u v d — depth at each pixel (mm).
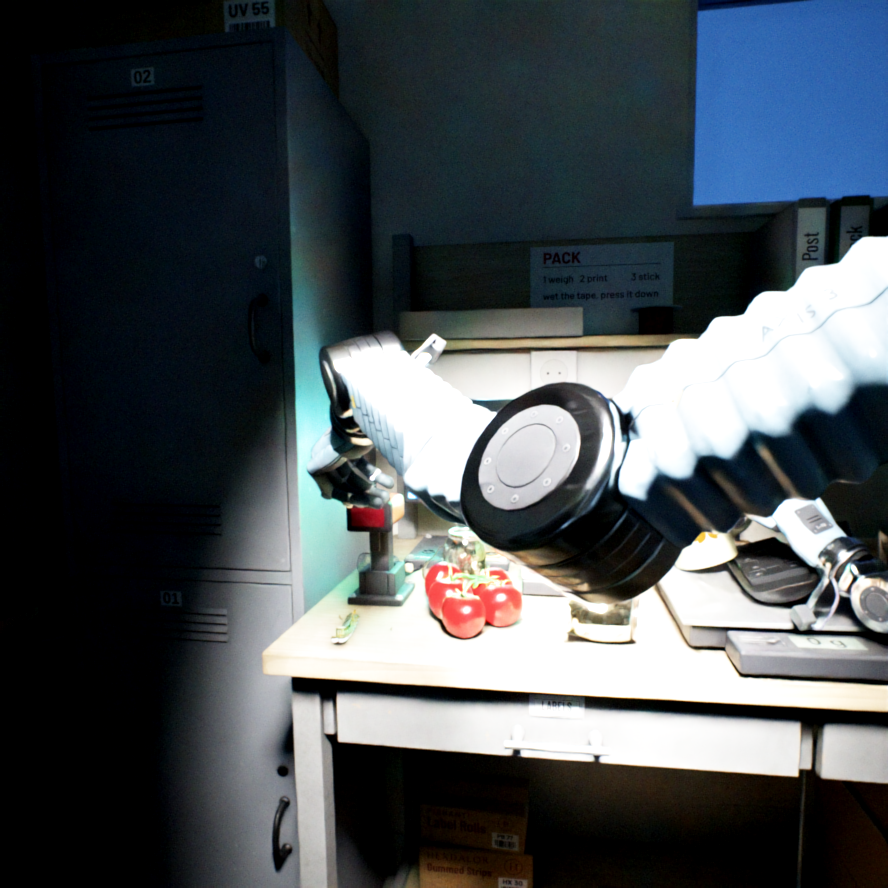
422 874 1282
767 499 265
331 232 1134
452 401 413
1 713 1165
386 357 501
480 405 1406
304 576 1019
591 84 1300
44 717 1162
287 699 1039
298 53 976
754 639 715
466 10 1323
